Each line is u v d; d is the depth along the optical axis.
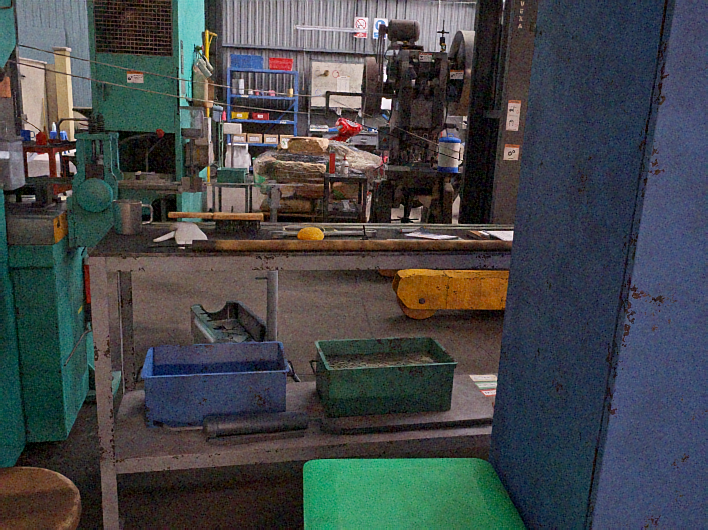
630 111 0.790
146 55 4.902
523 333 1.150
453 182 7.027
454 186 7.231
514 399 1.188
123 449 1.720
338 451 1.804
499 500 1.113
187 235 1.704
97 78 4.914
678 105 0.732
